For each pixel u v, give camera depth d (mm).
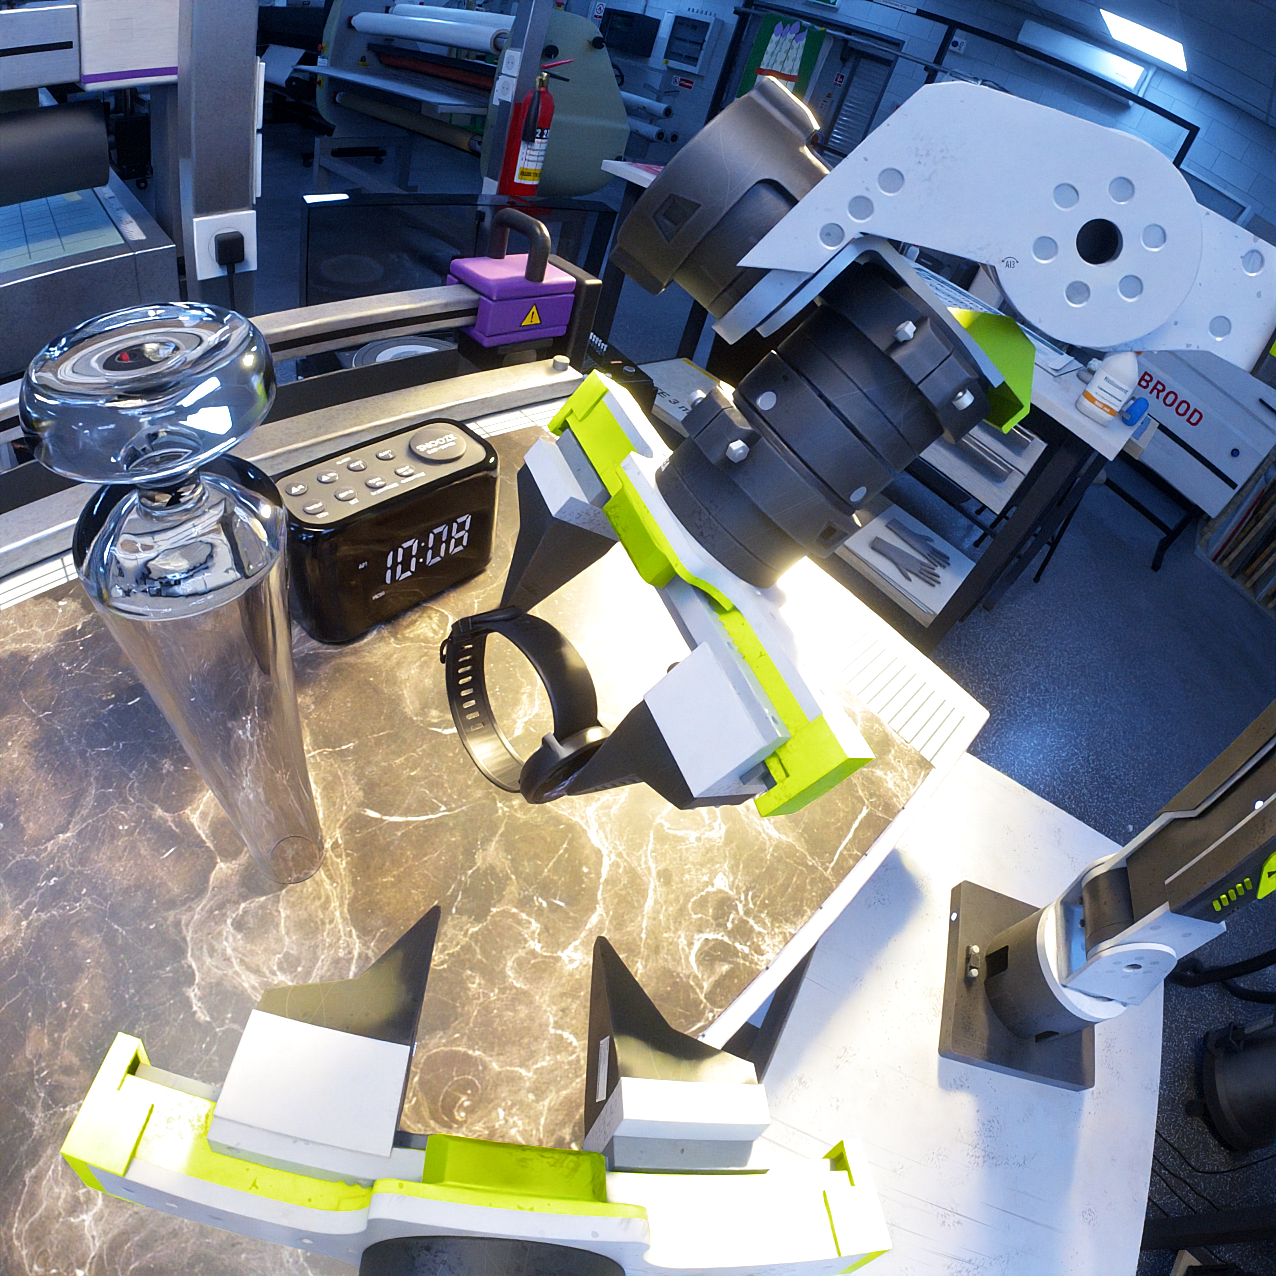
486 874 313
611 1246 100
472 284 558
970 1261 302
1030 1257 306
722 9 4932
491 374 587
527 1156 109
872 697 470
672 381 2289
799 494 188
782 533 201
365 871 296
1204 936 296
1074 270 132
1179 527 3078
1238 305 123
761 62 3441
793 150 149
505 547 468
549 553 269
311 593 343
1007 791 582
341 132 3102
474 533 415
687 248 164
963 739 467
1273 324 122
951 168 126
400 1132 126
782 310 176
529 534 267
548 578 281
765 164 147
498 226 563
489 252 584
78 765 279
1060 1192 339
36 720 284
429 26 2234
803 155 150
